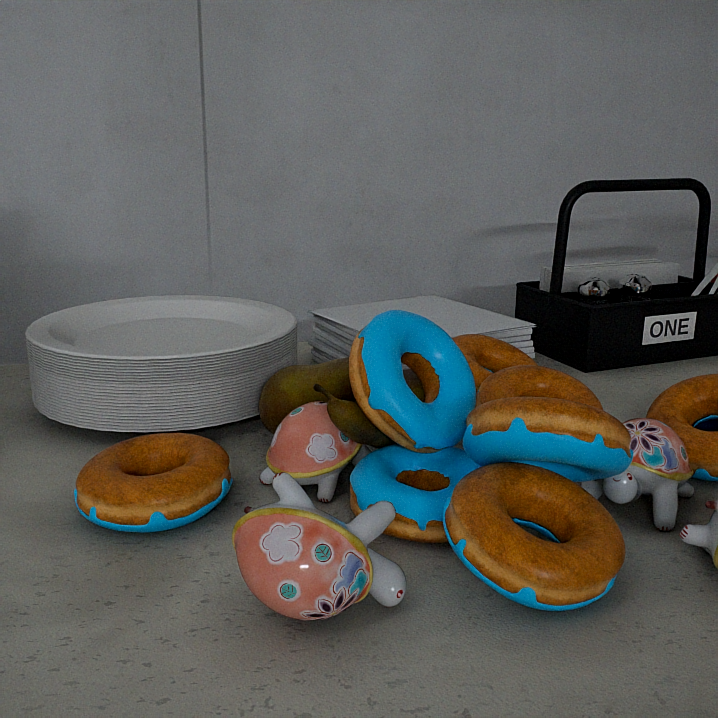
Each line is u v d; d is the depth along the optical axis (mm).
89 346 684
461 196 1111
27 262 951
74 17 899
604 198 1187
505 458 458
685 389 612
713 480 565
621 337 830
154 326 754
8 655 381
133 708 347
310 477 532
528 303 902
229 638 394
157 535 492
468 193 1113
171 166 975
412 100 1052
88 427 625
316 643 391
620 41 1128
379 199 1073
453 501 433
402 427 496
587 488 529
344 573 386
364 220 1074
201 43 950
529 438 439
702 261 927
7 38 884
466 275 1146
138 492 480
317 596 381
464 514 421
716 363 863
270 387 611
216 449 527
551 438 436
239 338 715
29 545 479
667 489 507
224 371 627
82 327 732
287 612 387
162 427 619
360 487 491
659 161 1201
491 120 1096
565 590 400
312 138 1022
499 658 382
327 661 378
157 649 386
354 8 997
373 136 1047
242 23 959
